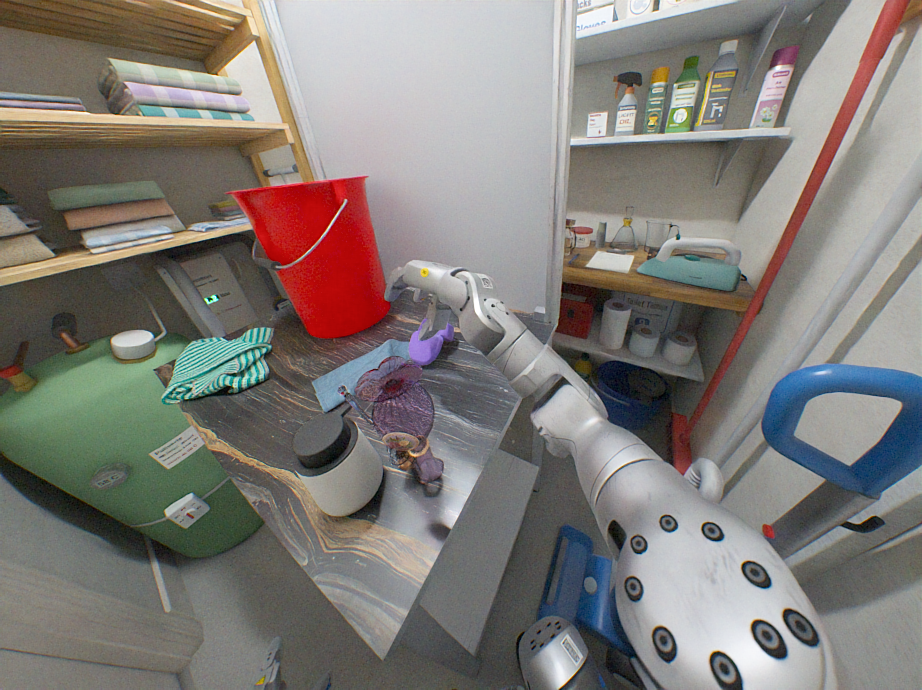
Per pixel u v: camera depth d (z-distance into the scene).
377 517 0.294
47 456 0.545
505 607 0.762
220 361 0.528
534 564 0.853
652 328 1.071
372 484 0.303
